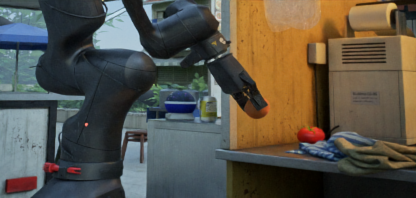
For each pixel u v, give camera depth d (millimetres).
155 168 2317
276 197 1685
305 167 1384
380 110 1775
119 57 1036
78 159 1036
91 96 1039
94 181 1019
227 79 1380
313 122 1887
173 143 2270
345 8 2126
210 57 1386
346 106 1852
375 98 1790
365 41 1838
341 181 1831
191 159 2197
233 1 1640
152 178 2319
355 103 1832
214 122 2232
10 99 2759
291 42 1846
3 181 2710
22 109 2822
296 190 1761
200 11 1301
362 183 1784
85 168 1024
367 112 1802
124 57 1033
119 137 1074
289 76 1816
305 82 1879
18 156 2779
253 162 1486
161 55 1310
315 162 1368
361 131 1807
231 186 1552
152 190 2310
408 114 1736
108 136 1050
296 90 1836
